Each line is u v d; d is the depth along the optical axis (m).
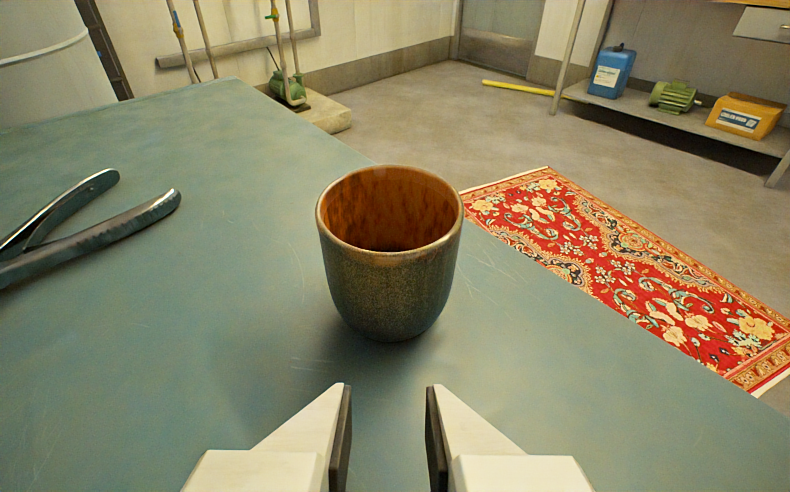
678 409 0.198
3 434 0.195
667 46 2.750
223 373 0.219
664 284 1.625
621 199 2.134
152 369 0.222
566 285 0.267
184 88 0.607
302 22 3.026
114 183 0.378
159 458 0.185
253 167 0.405
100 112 0.534
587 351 0.226
